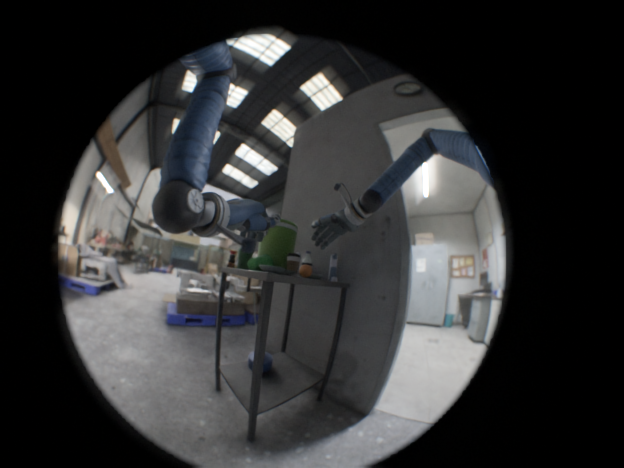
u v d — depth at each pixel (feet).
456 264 6.098
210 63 0.317
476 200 3.717
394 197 2.129
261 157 20.874
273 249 2.437
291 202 4.477
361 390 1.820
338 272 2.875
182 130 0.474
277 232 2.461
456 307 5.558
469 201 4.280
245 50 4.053
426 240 7.671
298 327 3.363
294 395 1.682
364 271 2.453
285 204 4.702
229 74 0.525
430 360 2.699
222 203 0.782
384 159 2.276
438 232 7.583
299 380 2.103
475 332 2.334
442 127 1.958
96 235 7.559
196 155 0.528
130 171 11.522
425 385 1.688
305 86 8.483
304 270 1.740
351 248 2.739
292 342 3.394
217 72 0.462
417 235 8.260
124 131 5.533
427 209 7.673
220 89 0.531
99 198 6.772
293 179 4.636
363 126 2.670
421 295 7.328
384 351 1.807
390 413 1.323
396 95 1.682
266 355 2.465
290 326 3.564
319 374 2.309
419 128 2.739
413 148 0.952
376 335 2.005
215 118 0.594
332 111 3.641
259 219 1.133
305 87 8.592
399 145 4.109
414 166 1.026
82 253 2.756
